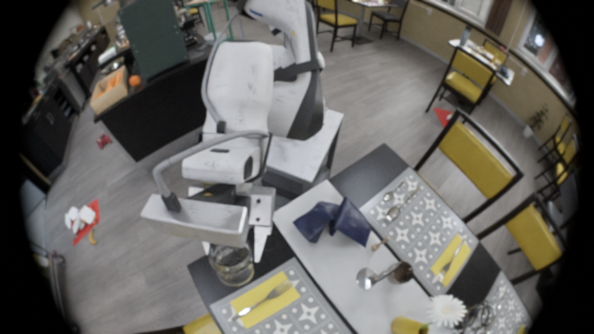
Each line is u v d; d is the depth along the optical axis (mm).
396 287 463
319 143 875
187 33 1496
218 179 184
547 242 418
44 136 1152
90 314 759
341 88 2192
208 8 2102
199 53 1277
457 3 2127
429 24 2700
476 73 1310
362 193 632
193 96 1357
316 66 308
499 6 1408
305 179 776
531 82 1612
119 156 1654
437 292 437
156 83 1094
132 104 1072
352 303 447
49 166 1322
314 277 490
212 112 213
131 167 1577
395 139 1766
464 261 478
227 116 223
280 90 306
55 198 1301
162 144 1447
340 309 439
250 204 254
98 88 1008
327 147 863
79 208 1284
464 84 1631
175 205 136
